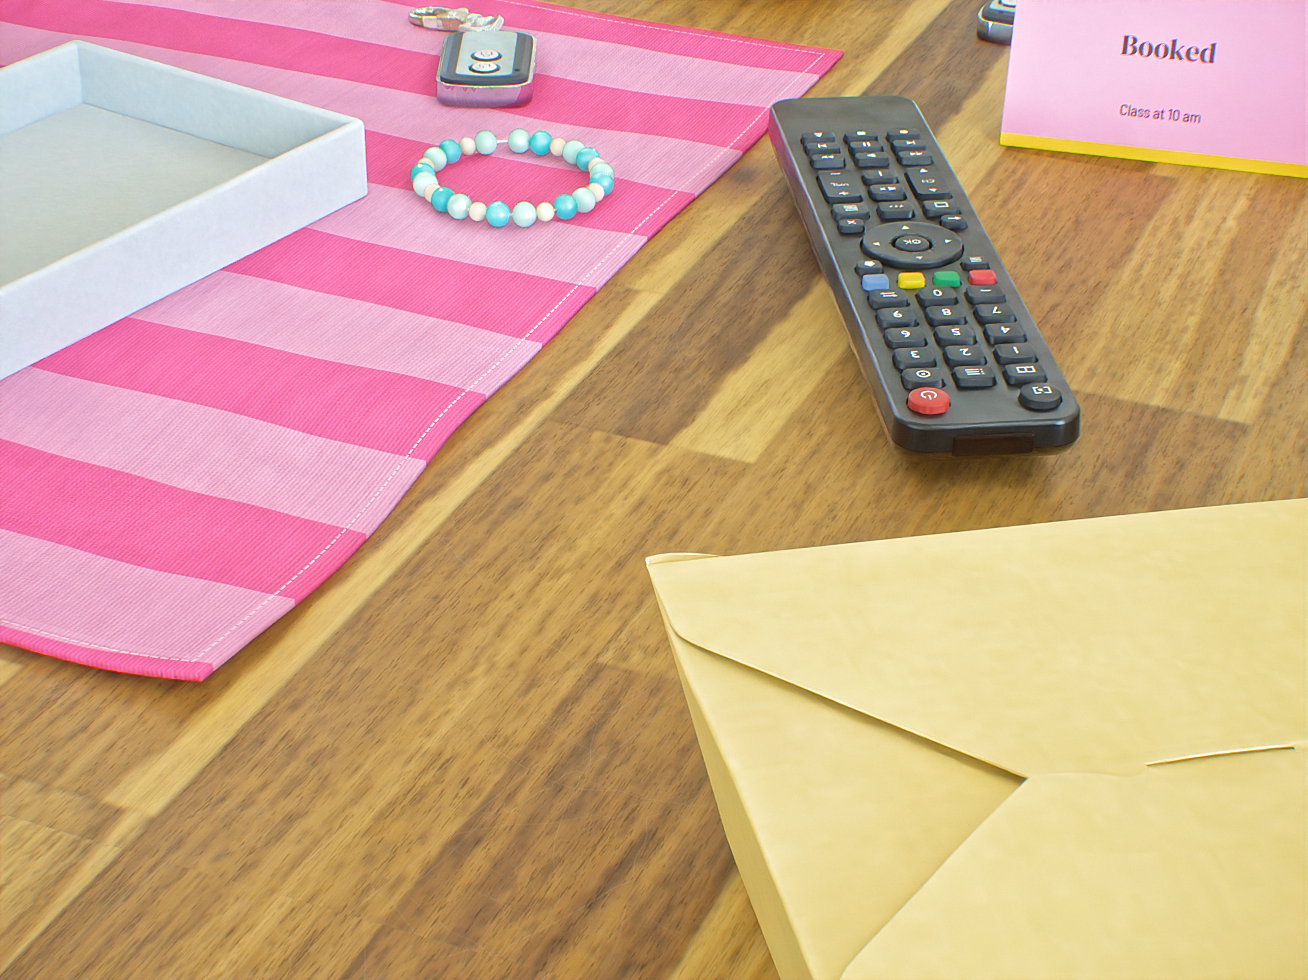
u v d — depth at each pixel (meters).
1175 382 0.704
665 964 0.494
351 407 0.679
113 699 0.568
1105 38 0.834
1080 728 0.453
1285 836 0.427
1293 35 0.820
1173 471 0.661
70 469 0.654
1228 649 0.476
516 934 0.501
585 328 0.729
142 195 0.793
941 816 0.432
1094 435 0.677
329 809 0.535
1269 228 0.793
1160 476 0.659
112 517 0.633
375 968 0.492
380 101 0.873
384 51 0.914
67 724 0.560
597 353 0.715
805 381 0.702
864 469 0.661
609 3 0.964
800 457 0.666
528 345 0.715
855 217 0.742
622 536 0.631
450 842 0.526
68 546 0.620
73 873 0.516
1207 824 0.428
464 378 0.695
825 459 0.665
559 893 0.512
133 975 0.489
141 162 0.815
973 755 0.446
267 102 0.809
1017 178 0.825
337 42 0.921
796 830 0.430
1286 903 0.412
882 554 0.506
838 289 0.710
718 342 0.722
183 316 0.730
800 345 0.721
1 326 0.689
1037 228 0.791
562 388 0.697
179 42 0.920
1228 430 0.681
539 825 0.531
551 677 0.578
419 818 0.532
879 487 0.653
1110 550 0.508
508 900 0.510
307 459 0.658
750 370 0.707
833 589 0.494
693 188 0.810
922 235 0.730
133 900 0.509
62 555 0.617
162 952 0.495
